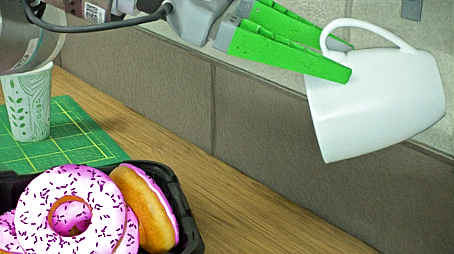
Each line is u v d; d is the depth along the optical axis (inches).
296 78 37.01
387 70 24.23
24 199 28.96
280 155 39.29
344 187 35.88
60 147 44.52
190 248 30.63
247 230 36.22
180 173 41.83
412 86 24.09
